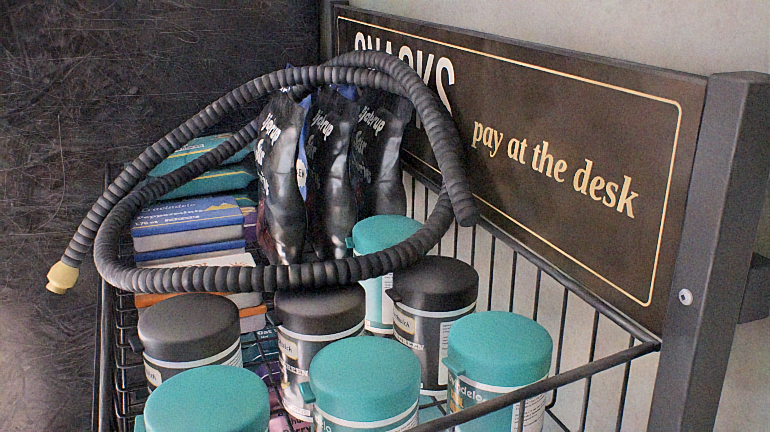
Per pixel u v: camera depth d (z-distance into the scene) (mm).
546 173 425
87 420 914
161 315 387
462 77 514
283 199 556
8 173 774
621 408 375
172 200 734
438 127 503
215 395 316
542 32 505
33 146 774
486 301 647
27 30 733
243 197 755
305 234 574
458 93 524
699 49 369
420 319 429
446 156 486
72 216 816
